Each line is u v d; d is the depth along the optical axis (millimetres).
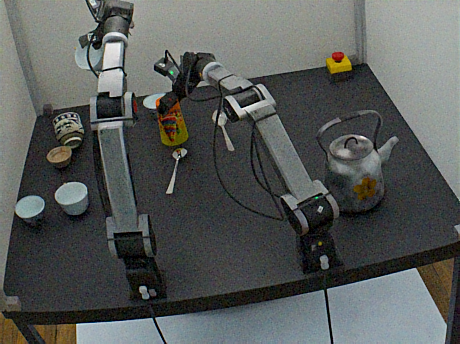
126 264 1147
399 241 1330
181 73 1496
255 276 1240
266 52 2000
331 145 1417
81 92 1866
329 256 1246
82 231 1347
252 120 1282
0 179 1343
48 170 1564
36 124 1778
